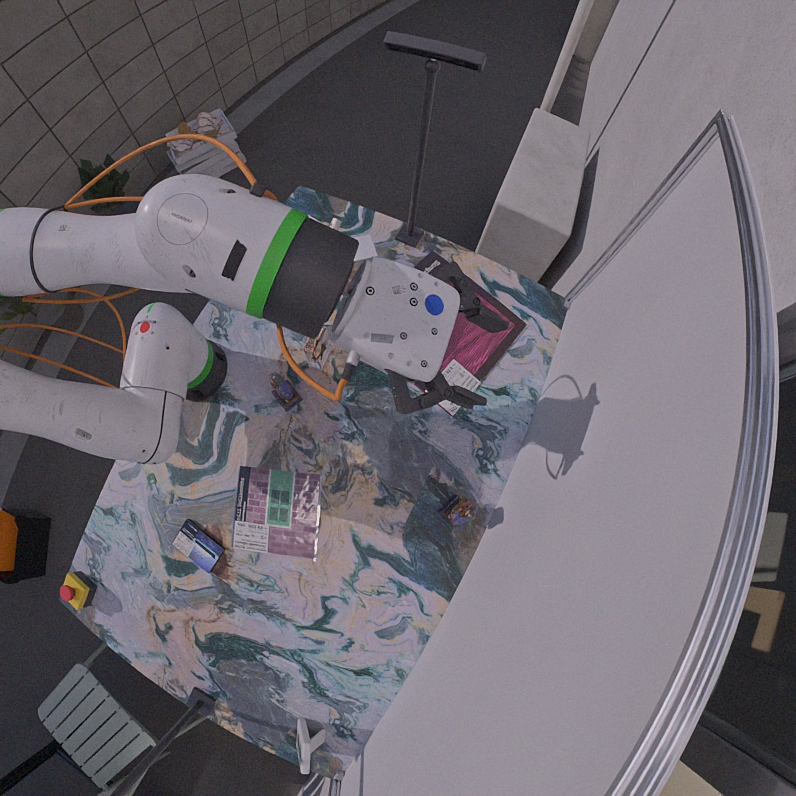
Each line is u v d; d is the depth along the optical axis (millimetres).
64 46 931
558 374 782
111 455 520
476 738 320
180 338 641
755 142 318
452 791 276
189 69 1678
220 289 281
